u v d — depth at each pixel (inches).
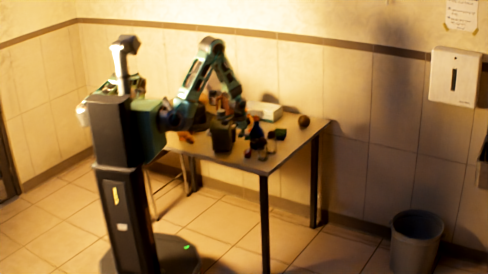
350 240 125.11
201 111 118.42
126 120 84.26
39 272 116.51
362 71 110.49
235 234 130.18
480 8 90.02
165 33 137.29
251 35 122.61
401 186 116.19
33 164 152.61
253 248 124.48
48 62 149.68
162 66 142.71
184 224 135.12
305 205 134.32
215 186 149.95
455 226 111.85
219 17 125.54
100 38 152.62
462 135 102.85
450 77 95.28
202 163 149.11
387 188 118.54
